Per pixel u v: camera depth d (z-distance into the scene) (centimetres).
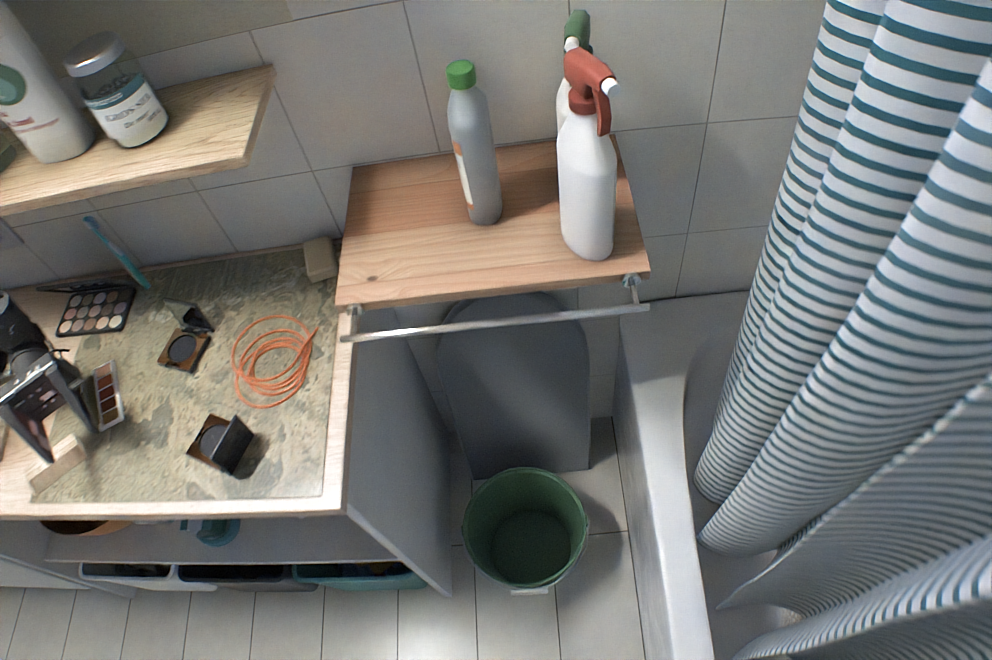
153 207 97.5
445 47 76.9
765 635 88.8
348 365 90.8
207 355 95.1
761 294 77.2
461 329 74.5
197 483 82.8
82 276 111.2
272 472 82.5
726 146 92.0
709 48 77.5
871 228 47.7
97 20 69.2
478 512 144.4
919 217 35.0
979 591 31.6
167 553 126.0
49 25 68.9
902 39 35.2
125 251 106.0
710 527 95.3
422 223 83.9
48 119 66.5
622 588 145.7
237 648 148.0
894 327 42.5
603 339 137.6
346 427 85.5
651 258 114.5
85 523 130.7
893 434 55.8
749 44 76.9
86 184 68.3
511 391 136.5
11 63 60.0
